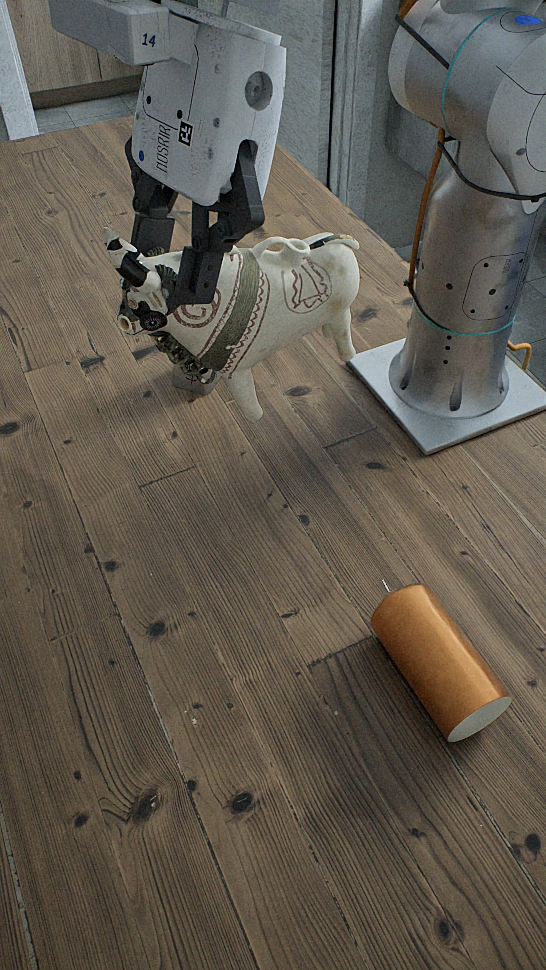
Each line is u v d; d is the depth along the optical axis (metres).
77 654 0.731
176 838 0.618
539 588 0.776
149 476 0.885
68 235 1.244
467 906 0.583
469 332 0.846
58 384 0.996
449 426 0.920
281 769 0.655
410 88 0.737
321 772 0.652
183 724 0.683
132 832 0.621
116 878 0.598
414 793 0.640
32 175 1.384
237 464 0.896
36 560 0.806
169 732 0.678
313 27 2.216
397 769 0.653
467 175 0.717
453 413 0.923
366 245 1.214
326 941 0.568
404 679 0.710
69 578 0.790
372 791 0.641
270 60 0.430
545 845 0.611
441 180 0.774
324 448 0.912
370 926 0.574
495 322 0.840
